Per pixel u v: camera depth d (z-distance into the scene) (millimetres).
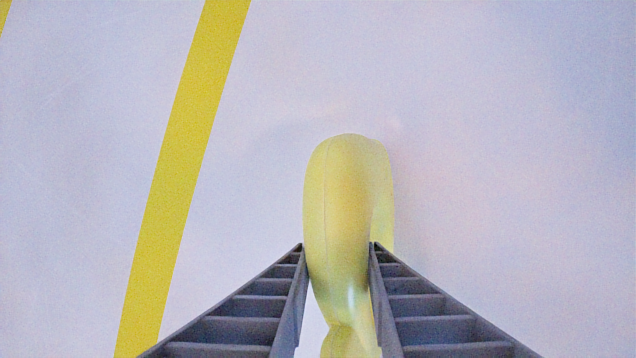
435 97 177
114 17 274
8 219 320
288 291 111
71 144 283
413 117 181
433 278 172
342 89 196
